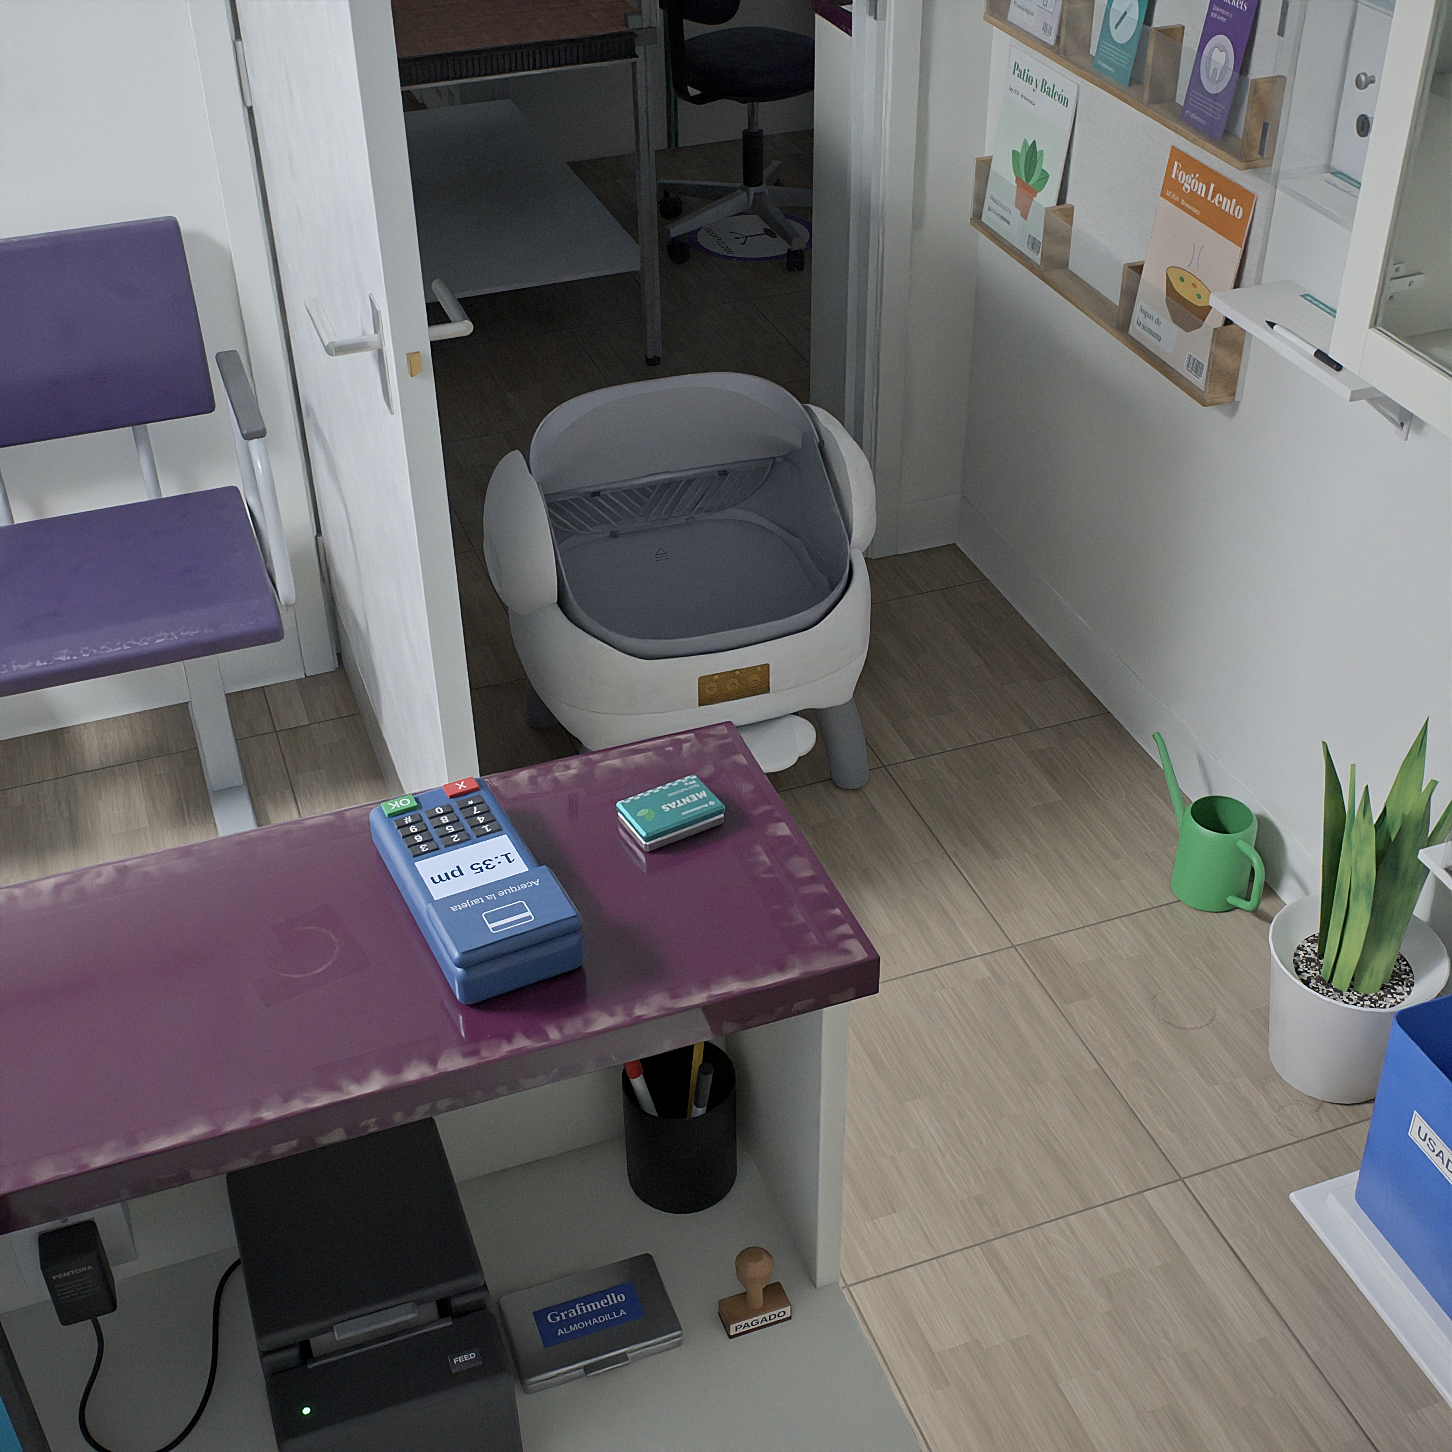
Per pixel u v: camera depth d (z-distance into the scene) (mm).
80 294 2670
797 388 4102
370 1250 1154
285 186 2498
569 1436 1194
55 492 2898
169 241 2685
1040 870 2791
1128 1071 2463
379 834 1141
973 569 3484
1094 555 3074
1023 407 3200
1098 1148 2358
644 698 2681
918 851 2830
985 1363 2108
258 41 2433
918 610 3372
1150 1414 2054
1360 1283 2176
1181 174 2563
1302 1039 2363
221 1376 1232
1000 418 3292
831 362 3670
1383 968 2316
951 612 3366
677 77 4431
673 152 5328
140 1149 975
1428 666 2318
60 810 2936
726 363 4209
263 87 2493
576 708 2713
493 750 3049
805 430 2851
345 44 1765
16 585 2635
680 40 4361
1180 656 2882
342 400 2409
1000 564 3406
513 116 4899
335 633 3261
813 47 4524
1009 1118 2400
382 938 1103
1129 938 2669
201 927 1112
